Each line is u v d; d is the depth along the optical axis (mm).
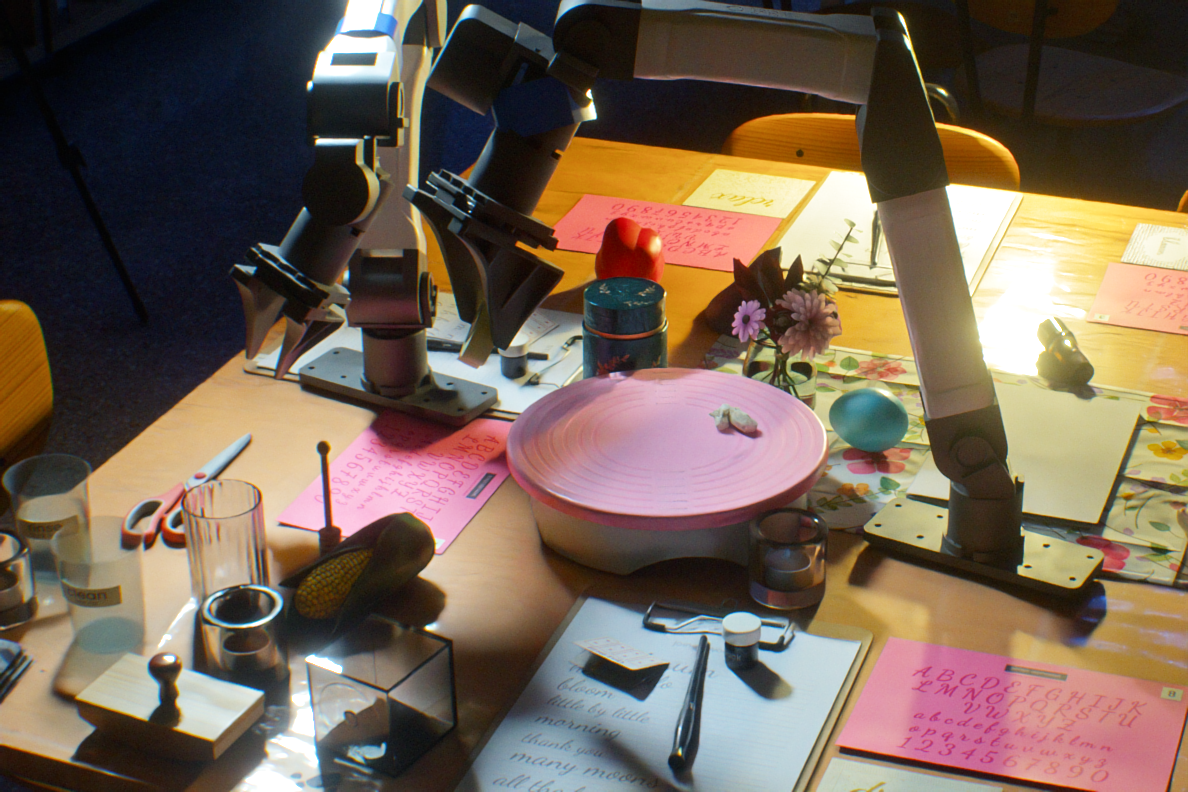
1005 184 2767
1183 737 1620
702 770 1561
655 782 1545
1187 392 2167
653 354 2043
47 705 1604
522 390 2120
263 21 5857
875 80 1647
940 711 1646
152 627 1714
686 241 2491
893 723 1630
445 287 2357
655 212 2568
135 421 3678
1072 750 1601
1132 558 1862
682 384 1999
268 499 1916
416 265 2023
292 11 5948
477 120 5142
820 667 1690
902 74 1646
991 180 2772
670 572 1827
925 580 1826
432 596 1778
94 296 4154
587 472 1839
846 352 2229
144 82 5363
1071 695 1669
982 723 1632
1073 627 1762
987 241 2502
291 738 1585
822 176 2697
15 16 5160
